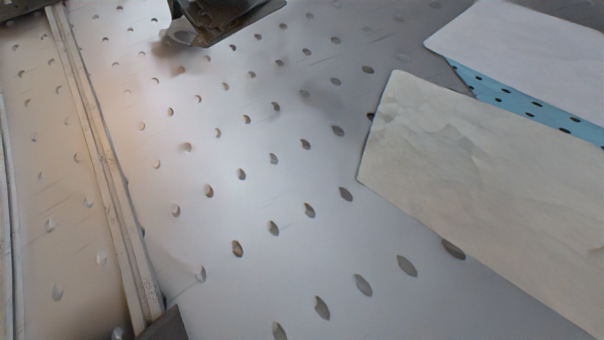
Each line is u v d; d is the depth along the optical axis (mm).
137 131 296
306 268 250
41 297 243
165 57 339
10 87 324
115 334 242
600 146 299
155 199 268
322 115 304
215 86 319
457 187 280
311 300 243
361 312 243
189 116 303
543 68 328
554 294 256
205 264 249
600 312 254
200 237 256
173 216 262
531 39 343
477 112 308
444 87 320
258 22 361
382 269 254
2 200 248
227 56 338
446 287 253
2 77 330
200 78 324
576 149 295
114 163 256
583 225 274
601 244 270
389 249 259
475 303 251
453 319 246
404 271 258
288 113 305
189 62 335
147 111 306
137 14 371
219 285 244
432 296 250
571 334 250
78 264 249
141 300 222
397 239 262
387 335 240
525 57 333
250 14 234
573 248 268
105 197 244
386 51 339
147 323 217
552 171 288
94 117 276
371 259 255
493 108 309
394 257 257
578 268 263
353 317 242
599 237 271
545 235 270
